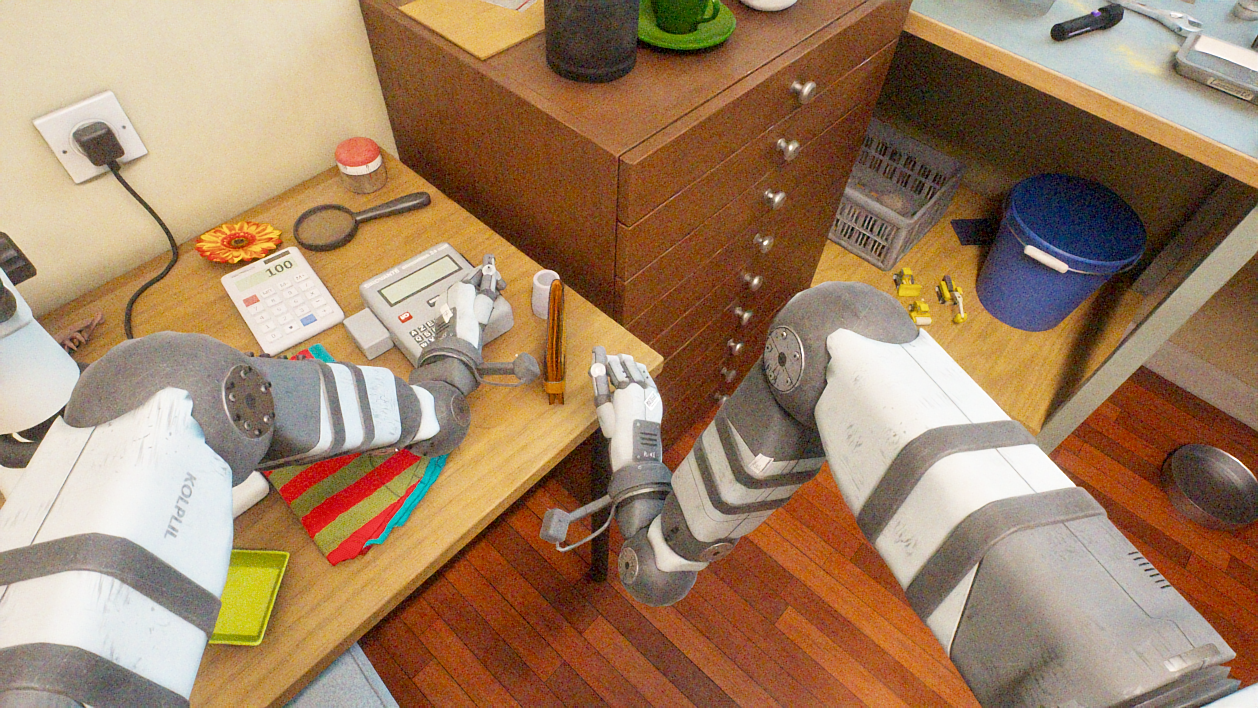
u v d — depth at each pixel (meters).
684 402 1.371
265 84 0.910
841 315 0.384
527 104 0.809
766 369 0.419
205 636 0.298
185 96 0.844
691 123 0.795
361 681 0.883
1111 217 1.533
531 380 0.654
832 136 1.152
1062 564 0.274
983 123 1.796
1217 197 1.477
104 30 0.743
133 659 0.260
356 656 0.903
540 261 1.010
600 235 0.862
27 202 0.780
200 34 0.818
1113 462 1.667
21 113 0.729
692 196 0.893
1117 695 0.240
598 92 0.820
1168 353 1.791
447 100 0.928
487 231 0.983
